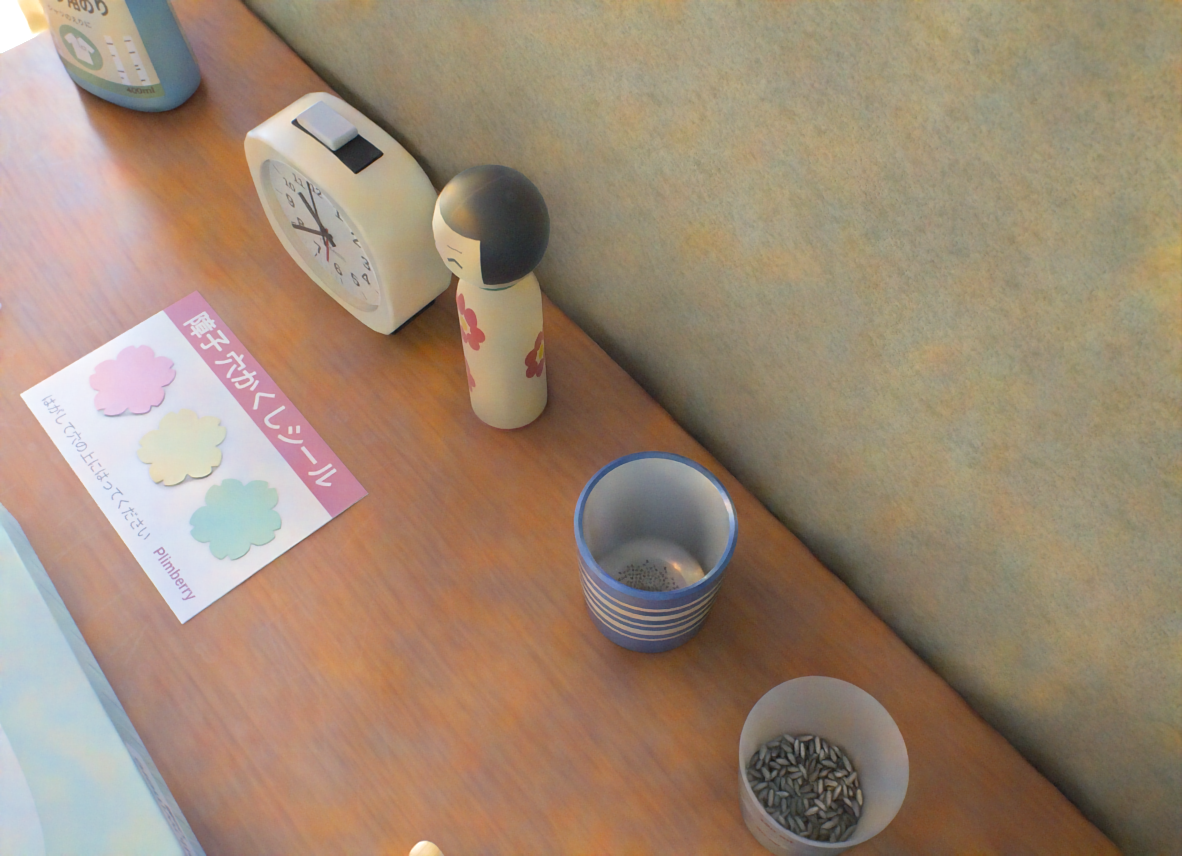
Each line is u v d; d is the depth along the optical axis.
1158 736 0.451
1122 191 0.320
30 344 0.625
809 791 0.500
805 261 0.457
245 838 0.494
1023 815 0.502
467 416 0.604
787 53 0.396
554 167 0.582
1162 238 0.318
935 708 0.526
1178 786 0.460
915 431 0.464
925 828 0.499
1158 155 0.305
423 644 0.540
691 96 0.455
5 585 0.499
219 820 0.498
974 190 0.364
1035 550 0.446
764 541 0.569
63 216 0.672
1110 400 0.369
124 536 0.566
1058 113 0.322
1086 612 0.442
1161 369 0.345
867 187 0.403
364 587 0.554
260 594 0.552
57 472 0.585
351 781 0.507
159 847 0.444
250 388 0.611
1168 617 0.406
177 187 0.685
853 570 0.574
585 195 0.572
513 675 0.532
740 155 0.451
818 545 0.589
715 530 0.509
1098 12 0.295
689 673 0.534
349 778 0.507
